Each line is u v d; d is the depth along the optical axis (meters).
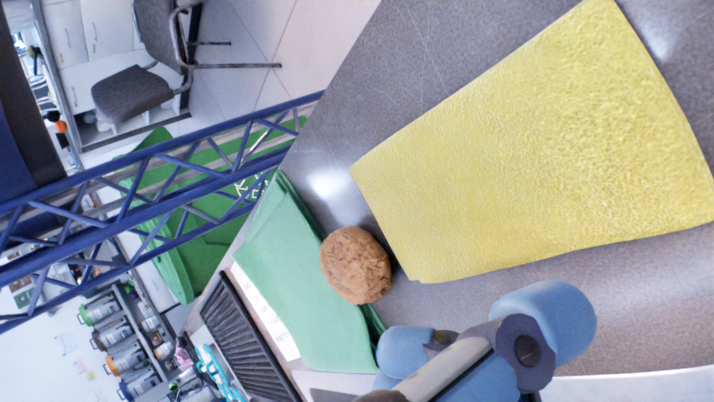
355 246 0.194
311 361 0.323
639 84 0.085
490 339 0.066
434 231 0.162
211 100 2.660
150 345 3.705
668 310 0.107
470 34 0.123
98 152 3.595
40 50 1.923
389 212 0.183
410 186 0.162
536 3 0.103
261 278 0.354
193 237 0.412
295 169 0.250
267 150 1.619
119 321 3.480
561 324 0.068
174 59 1.558
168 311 3.345
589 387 0.139
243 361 0.666
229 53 2.176
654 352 0.115
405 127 0.155
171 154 0.350
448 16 0.126
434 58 0.137
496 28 0.115
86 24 1.742
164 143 0.323
